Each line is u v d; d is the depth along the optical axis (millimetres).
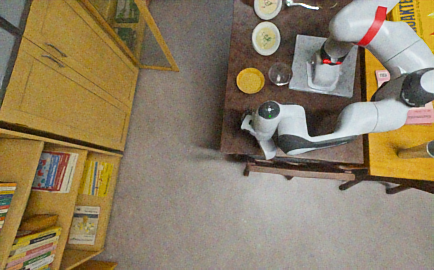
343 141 667
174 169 1802
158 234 1704
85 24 1315
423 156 842
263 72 1111
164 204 1749
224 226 1676
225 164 1776
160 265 1655
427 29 1029
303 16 1160
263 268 1593
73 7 1217
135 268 1666
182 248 1668
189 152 1822
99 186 1672
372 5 696
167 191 1769
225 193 1728
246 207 1692
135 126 1912
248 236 1647
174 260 1654
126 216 1754
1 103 906
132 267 1669
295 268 1576
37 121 1049
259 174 1737
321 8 1161
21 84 969
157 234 1704
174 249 1671
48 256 1257
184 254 1657
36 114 1049
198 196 1740
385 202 1619
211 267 1623
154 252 1678
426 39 1019
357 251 1567
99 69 1460
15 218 1029
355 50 1079
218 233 1669
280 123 706
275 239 1627
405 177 944
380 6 699
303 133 664
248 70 1104
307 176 796
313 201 1660
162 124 1894
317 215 1637
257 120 696
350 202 1638
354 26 705
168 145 1850
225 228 1672
